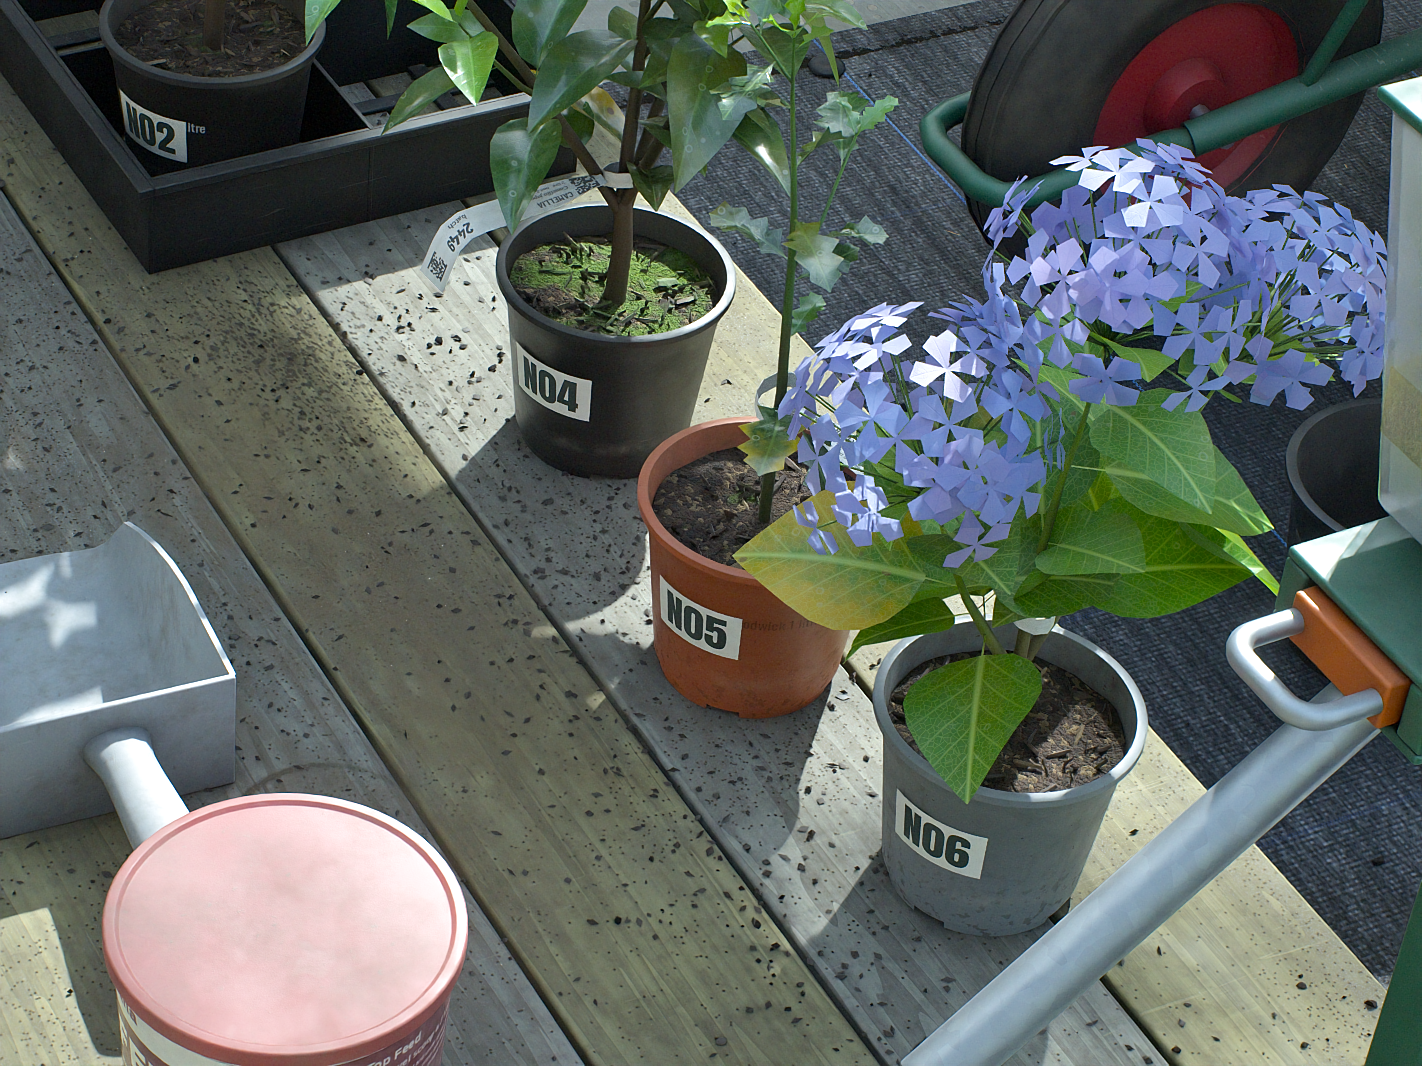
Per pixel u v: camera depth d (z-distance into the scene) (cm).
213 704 170.3
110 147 203.6
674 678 181.4
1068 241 145.5
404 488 192.9
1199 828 132.4
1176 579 160.6
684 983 166.7
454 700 180.3
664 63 174.2
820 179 302.3
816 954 169.0
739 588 173.8
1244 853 177.0
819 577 160.2
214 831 154.9
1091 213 154.7
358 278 207.3
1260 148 288.1
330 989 148.4
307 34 173.9
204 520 189.3
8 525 187.5
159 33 207.7
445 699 180.3
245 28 208.4
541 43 184.6
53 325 201.2
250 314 203.7
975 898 168.5
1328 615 130.7
